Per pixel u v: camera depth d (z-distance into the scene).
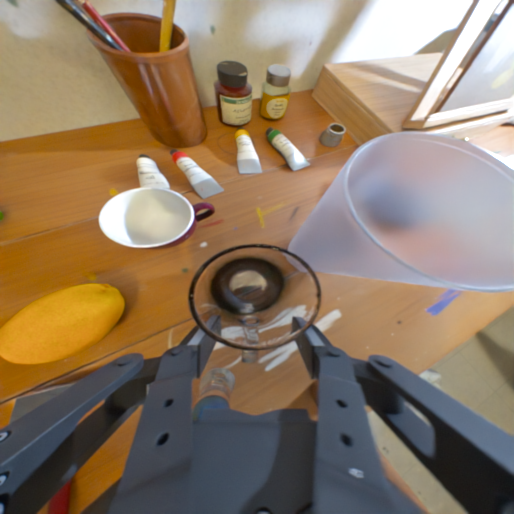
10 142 0.246
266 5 0.226
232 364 0.191
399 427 0.054
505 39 0.203
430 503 0.774
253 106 0.328
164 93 0.195
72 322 0.135
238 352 0.195
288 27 0.256
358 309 0.227
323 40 0.291
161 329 0.194
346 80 0.297
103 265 0.208
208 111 0.310
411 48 0.374
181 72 0.185
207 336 0.089
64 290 0.150
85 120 0.265
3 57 0.184
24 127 0.244
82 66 0.212
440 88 0.232
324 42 0.295
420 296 0.242
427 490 0.788
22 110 0.228
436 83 0.223
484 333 1.059
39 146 0.250
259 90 0.328
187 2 0.198
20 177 0.232
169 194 0.197
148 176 0.238
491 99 0.280
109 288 0.172
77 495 0.148
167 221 0.229
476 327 0.237
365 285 0.238
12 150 0.243
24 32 0.176
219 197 0.256
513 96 0.306
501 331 1.076
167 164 0.265
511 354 1.036
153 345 0.188
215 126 0.301
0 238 0.205
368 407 0.193
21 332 0.123
